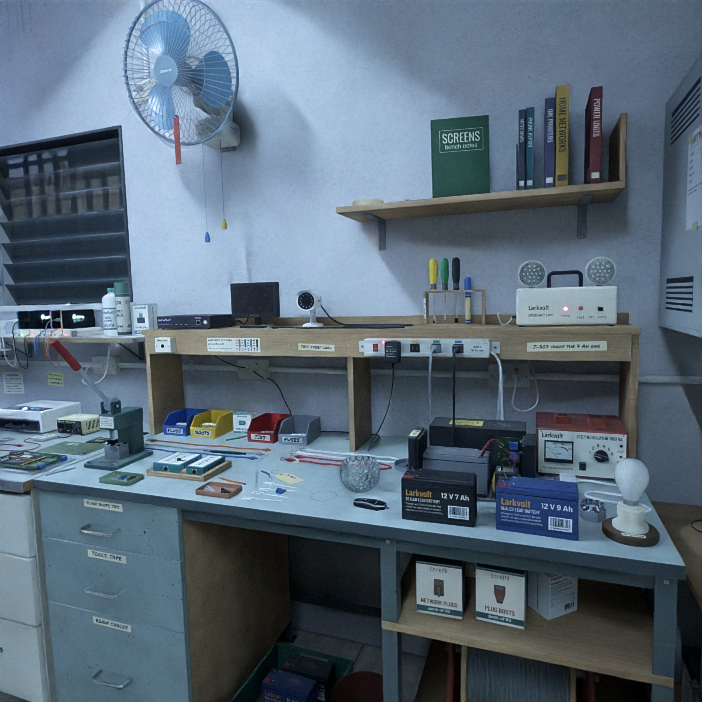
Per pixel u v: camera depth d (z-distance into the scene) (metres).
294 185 1.786
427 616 1.128
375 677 1.406
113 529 1.342
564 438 1.299
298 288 1.819
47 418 2.003
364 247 1.721
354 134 1.694
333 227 1.751
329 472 1.402
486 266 1.591
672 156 1.308
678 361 1.439
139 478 1.374
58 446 1.800
